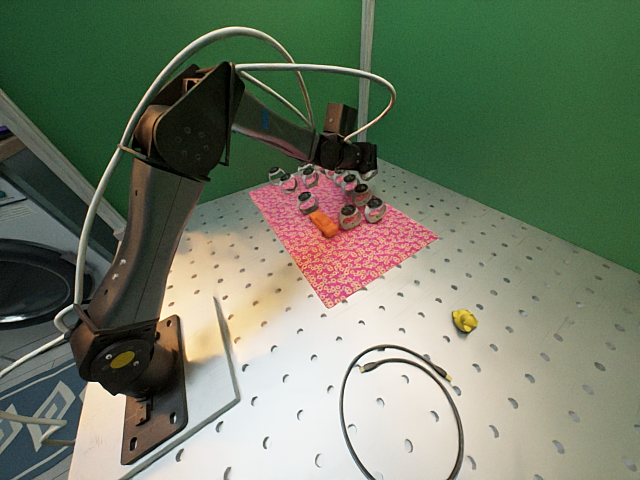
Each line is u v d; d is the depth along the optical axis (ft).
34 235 2.773
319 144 1.269
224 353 1.103
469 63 1.659
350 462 0.819
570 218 1.530
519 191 1.731
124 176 1.853
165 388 0.972
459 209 1.988
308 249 1.707
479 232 1.738
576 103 1.286
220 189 2.388
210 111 0.695
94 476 0.791
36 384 3.354
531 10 1.282
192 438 0.899
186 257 1.736
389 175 2.585
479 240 1.670
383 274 1.484
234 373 1.078
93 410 0.948
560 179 1.490
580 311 1.198
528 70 1.402
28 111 1.382
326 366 1.076
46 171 2.827
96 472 0.799
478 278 1.409
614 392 0.919
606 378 0.959
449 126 1.991
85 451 0.845
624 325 1.124
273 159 2.538
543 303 1.249
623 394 0.911
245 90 0.788
